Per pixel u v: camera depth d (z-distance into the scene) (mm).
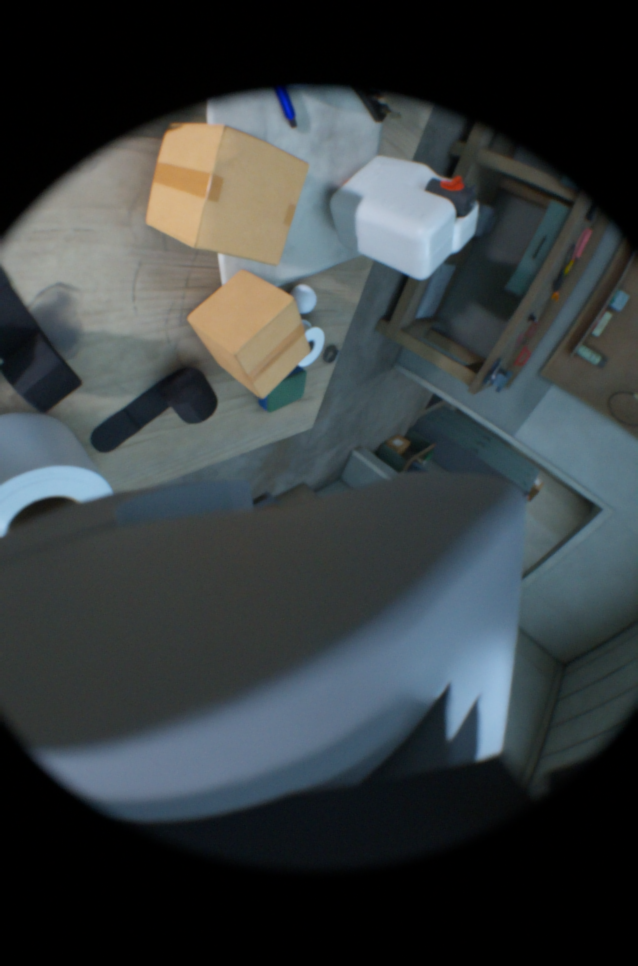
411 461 4296
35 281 282
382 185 413
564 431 2431
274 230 323
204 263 402
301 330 456
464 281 2515
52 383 302
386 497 51
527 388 2503
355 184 425
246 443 716
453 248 442
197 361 494
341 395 2785
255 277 431
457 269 2443
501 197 2124
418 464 4361
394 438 4601
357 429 3513
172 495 86
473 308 2548
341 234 480
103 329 365
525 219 2091
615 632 2592
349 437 3492
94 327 356
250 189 277
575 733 2130
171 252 364
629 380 2025
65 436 367
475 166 1735
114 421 451
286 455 2747
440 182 387
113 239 311
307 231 478
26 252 259
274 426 753
